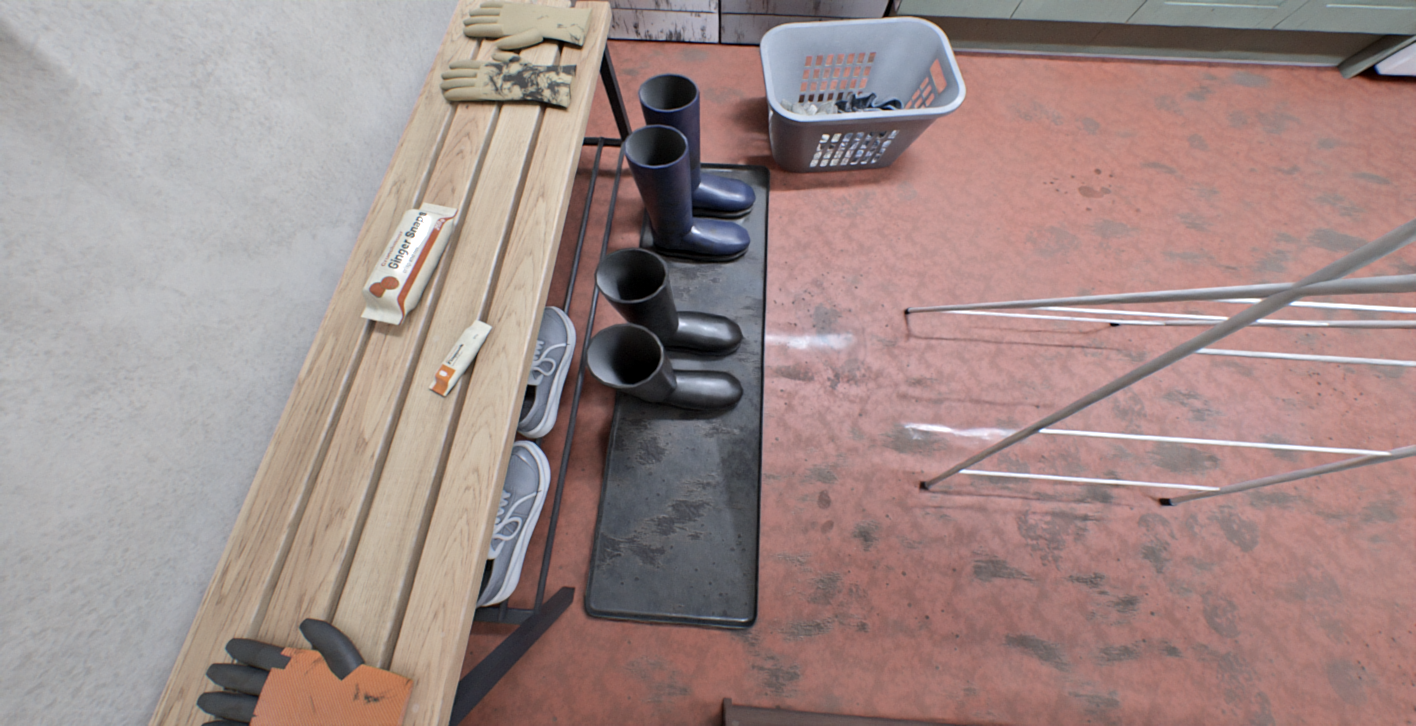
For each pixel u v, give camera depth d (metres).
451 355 0.537
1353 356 1.007
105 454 0.414
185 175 0.461
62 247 0.379
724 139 1.251
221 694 0.419
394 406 0.535
